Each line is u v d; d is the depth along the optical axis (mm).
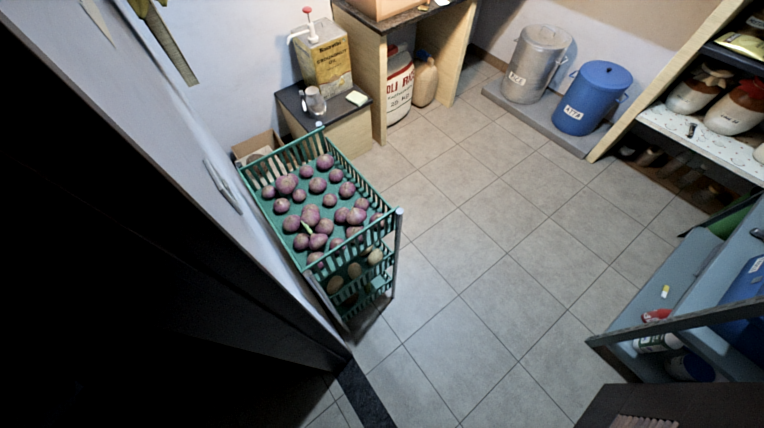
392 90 2007
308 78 1768
